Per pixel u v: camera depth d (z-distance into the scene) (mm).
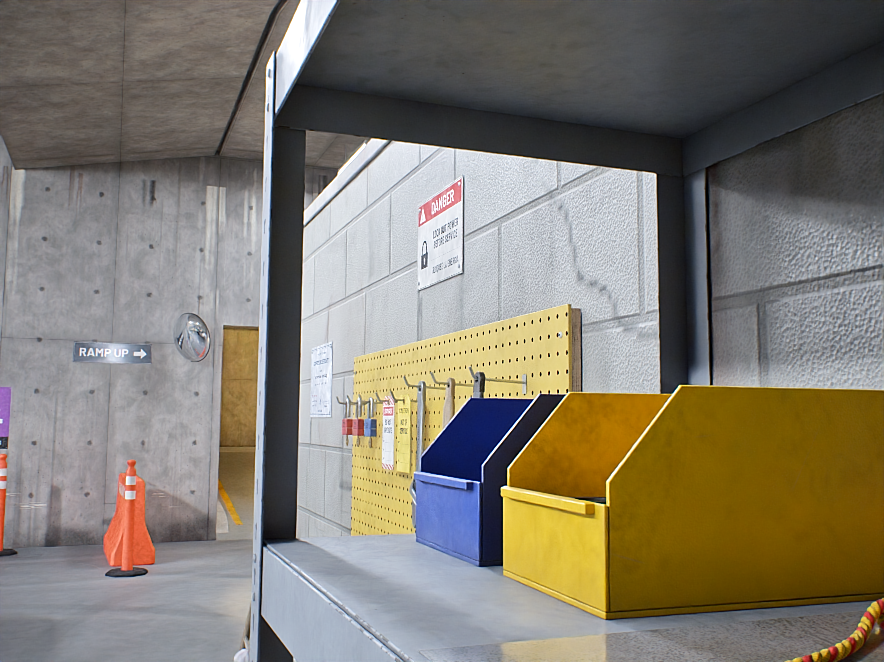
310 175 11785
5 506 10136
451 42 721
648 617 469
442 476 697
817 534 509
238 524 11732
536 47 729
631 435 631
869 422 529
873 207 724
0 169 10453
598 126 923
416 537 756
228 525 11655
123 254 10852
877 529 523
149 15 7030
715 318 908
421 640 416
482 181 1512
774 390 509
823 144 778
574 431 617
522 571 563
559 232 1239
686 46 725
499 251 1432
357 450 2118
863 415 528
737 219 883
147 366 10827
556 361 1184
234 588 7823
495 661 379
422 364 1699
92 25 7034
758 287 849
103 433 10578
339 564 634
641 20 679
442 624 450
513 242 1382
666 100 847
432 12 668
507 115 889
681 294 947
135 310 10839
